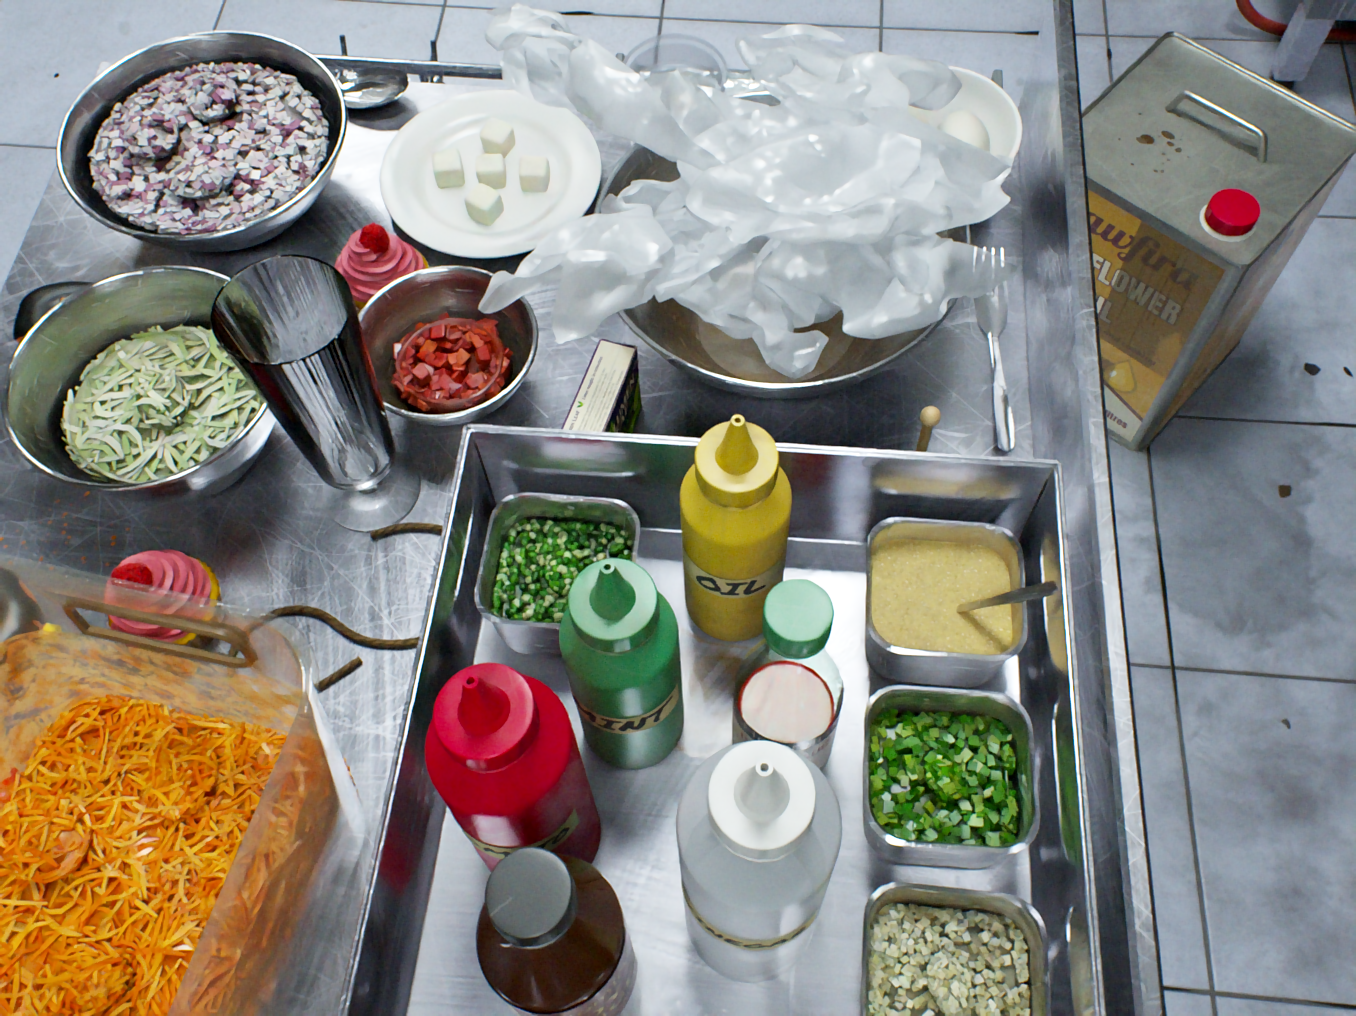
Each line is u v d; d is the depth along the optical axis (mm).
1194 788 1340
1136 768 628
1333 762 1352
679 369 809
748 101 850
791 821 501
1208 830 1319
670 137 774
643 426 873
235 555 828
